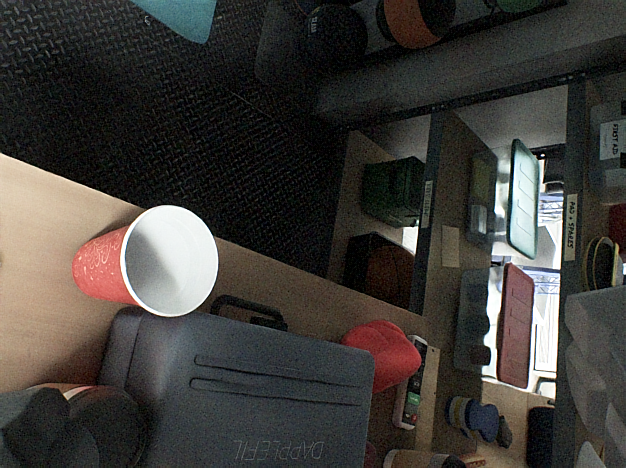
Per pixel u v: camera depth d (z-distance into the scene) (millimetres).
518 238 1724
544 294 3037
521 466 2114
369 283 1816
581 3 1452
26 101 1244
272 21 1868
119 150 1416
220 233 1659
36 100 1261
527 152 1819
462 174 1804
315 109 2014
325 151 2070
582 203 1367
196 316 416
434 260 1627
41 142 1265
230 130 1711
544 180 2497
